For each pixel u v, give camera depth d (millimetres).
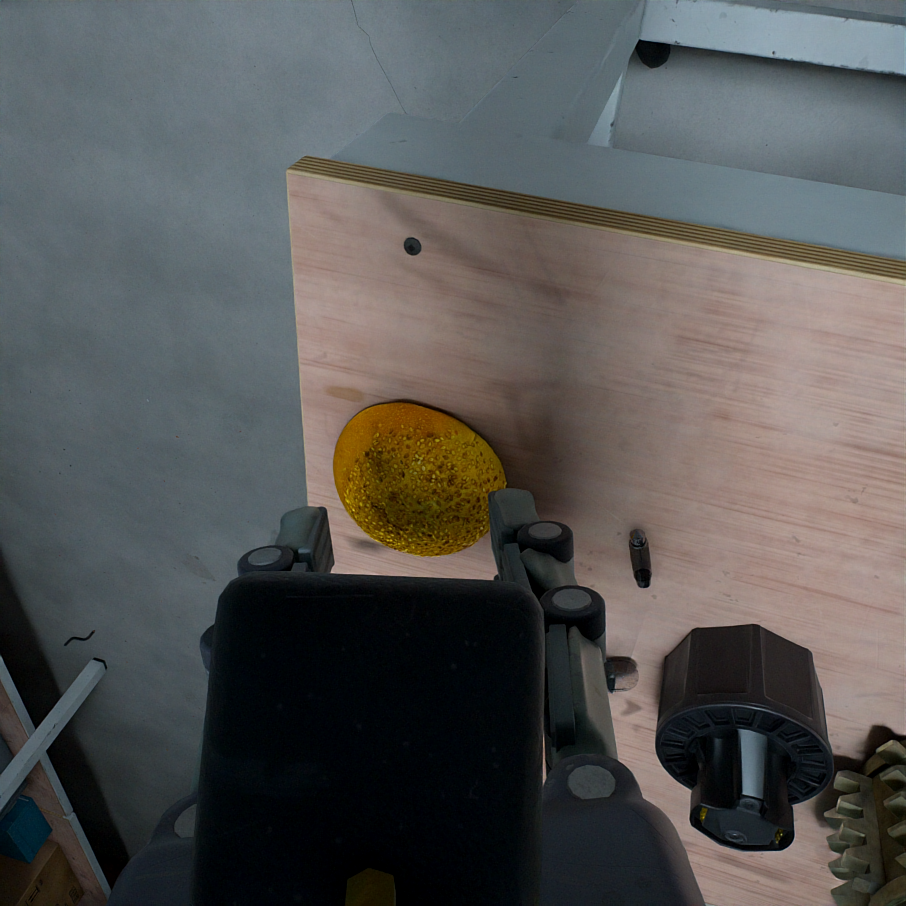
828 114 949
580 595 176
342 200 286
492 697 54
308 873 51
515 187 298
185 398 1537
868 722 368
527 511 222
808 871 452
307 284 312
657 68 971
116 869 3186
